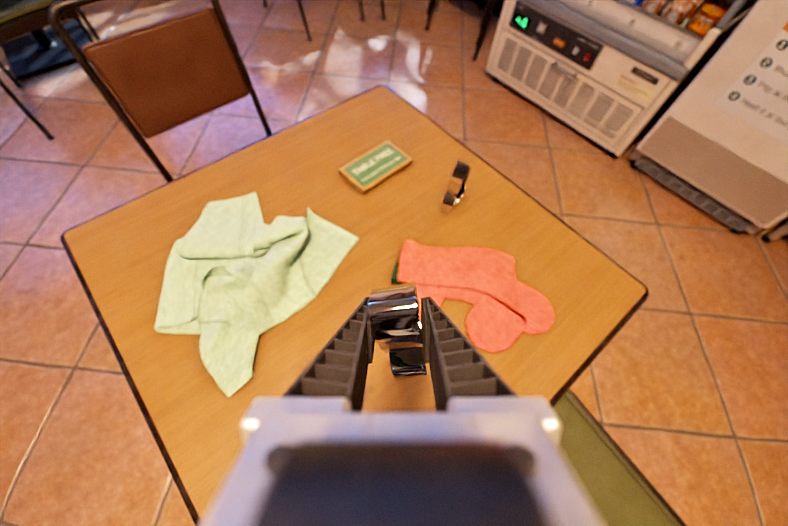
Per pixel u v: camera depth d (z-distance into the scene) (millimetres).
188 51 859
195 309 528
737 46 1213
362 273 590
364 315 166
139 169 1622
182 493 426
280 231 581
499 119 1925
